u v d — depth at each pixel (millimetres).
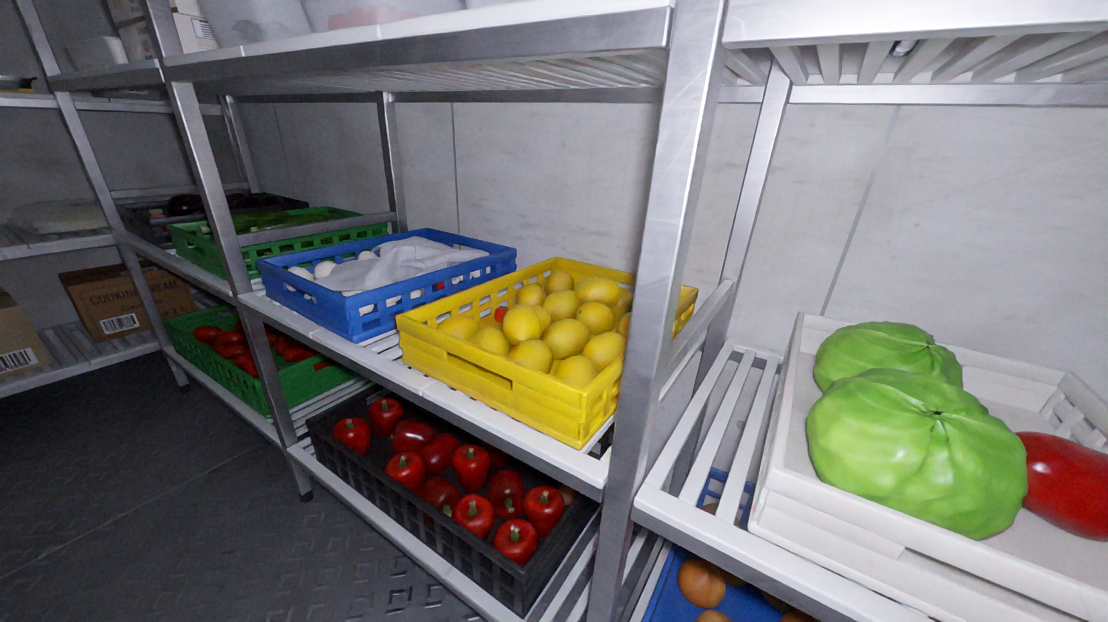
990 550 260
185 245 925
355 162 1156
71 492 1061
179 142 1644
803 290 645
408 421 937
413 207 1086
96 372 1561
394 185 1028
